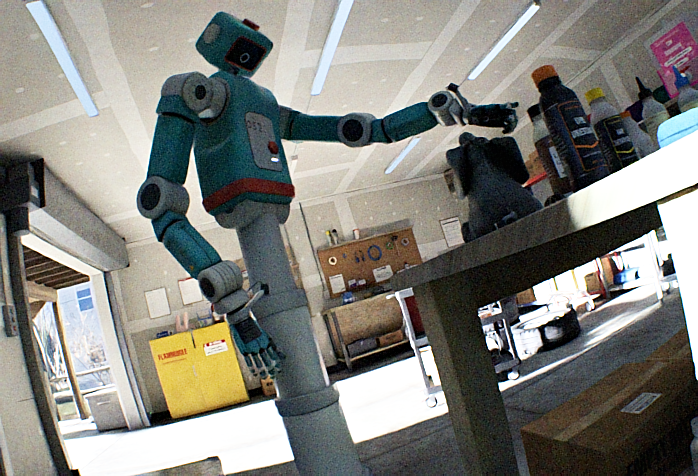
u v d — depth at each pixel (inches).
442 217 273.27
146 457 120.65
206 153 32.13
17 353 86.40
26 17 56.87
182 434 152.21
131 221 190.18
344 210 257.73
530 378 101.56
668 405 24.10
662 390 26.28
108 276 198.95
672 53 47.64
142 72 90.82
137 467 108.46
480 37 120.88
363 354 216.32
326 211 254.81
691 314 11.02
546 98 17.15
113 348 188.87
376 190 266.10
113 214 173.13
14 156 96.75
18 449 71.94
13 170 95.55
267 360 26.37
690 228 10.67
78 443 158.14
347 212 257.90
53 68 73.37
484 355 31.16
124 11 68.27
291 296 31.11
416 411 109.11
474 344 31.17
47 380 274.03
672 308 99.50
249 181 30.61
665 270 109.45
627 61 137.15
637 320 107.62
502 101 181.04
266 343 26.55
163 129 28.52
